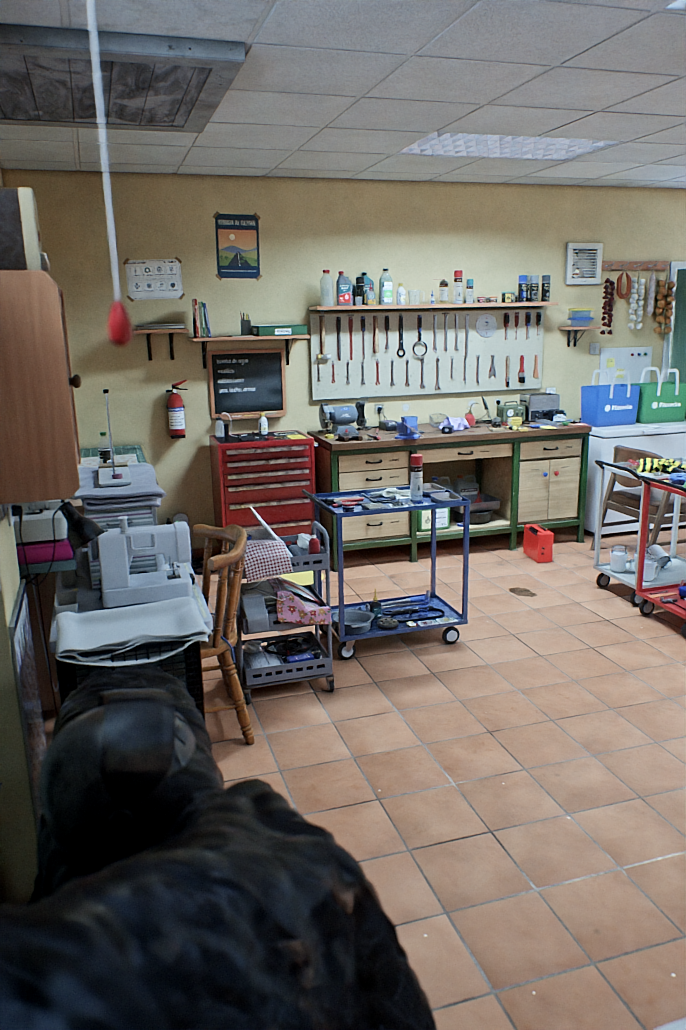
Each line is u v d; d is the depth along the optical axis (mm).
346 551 6028
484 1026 2012
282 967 1053
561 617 4658
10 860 2417
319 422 5974
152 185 5249
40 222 5105
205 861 1053
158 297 5424
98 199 5173
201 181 5332
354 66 3041
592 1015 2037
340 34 2688
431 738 3371
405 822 2821
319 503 3917
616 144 4640
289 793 3008
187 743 1453
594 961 2206
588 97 3563
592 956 2222
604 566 5158
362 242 5749
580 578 5320
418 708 3627
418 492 4198
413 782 3059
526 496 5915
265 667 3668
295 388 5858
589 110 3821
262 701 3723
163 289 5421
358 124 3984
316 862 1192
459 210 5906
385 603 4535
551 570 5494
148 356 5493
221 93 3173
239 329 5637
